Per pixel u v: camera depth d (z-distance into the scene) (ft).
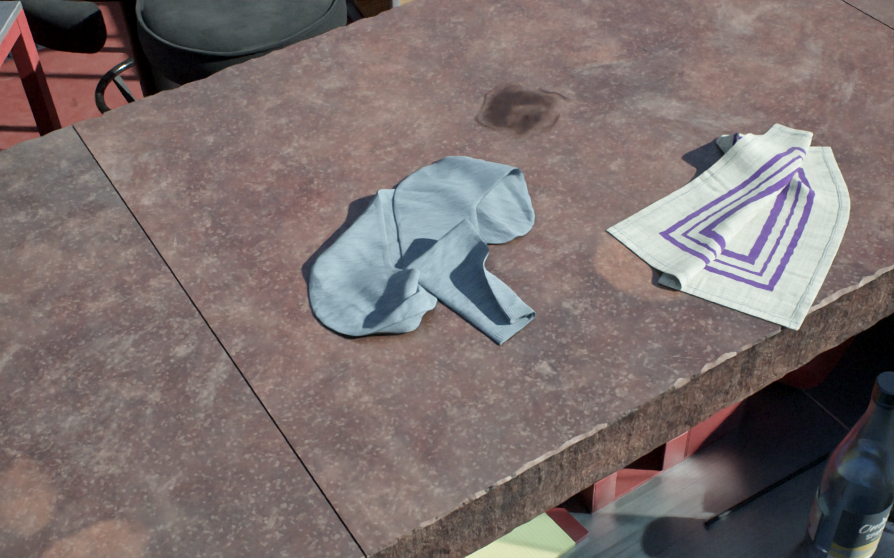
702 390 3.741
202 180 4.460
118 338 3.874
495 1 5.303
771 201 4.216
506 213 4.227
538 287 3.958
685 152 4.450
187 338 3.859
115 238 4.239
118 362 3.795
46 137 4.705
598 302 3.894
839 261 3.983
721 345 3.730
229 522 3.327
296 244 4.171
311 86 4.881
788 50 4.914
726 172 4.310
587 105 4.696
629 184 4.328
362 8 11.845
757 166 4.292
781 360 3.928
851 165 4.349
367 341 3.813
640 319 3.829
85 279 4.088
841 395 5.043
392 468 3.439
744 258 4.008
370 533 3.279
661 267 3.983
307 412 3.607
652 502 4.690
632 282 3.955
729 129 4.541
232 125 4.707
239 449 3.515
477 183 4.332
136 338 3.870
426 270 4.006
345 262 4.065
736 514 4.632
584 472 3.638
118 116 4.788
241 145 4.608
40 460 3.519
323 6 7.378
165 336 3.871
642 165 4.405
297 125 4.687
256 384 3.700
